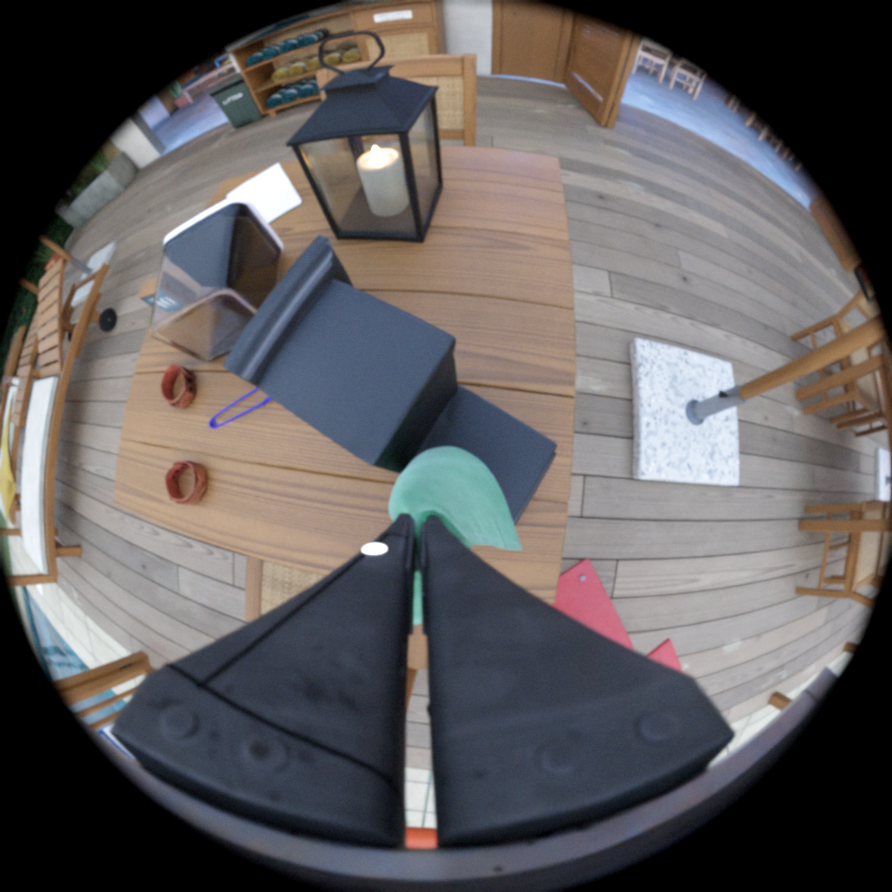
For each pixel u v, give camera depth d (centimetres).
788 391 111.3
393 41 98.9
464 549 7.4
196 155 162.0
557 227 43.9
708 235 124.6
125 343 133.4
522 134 138.2
